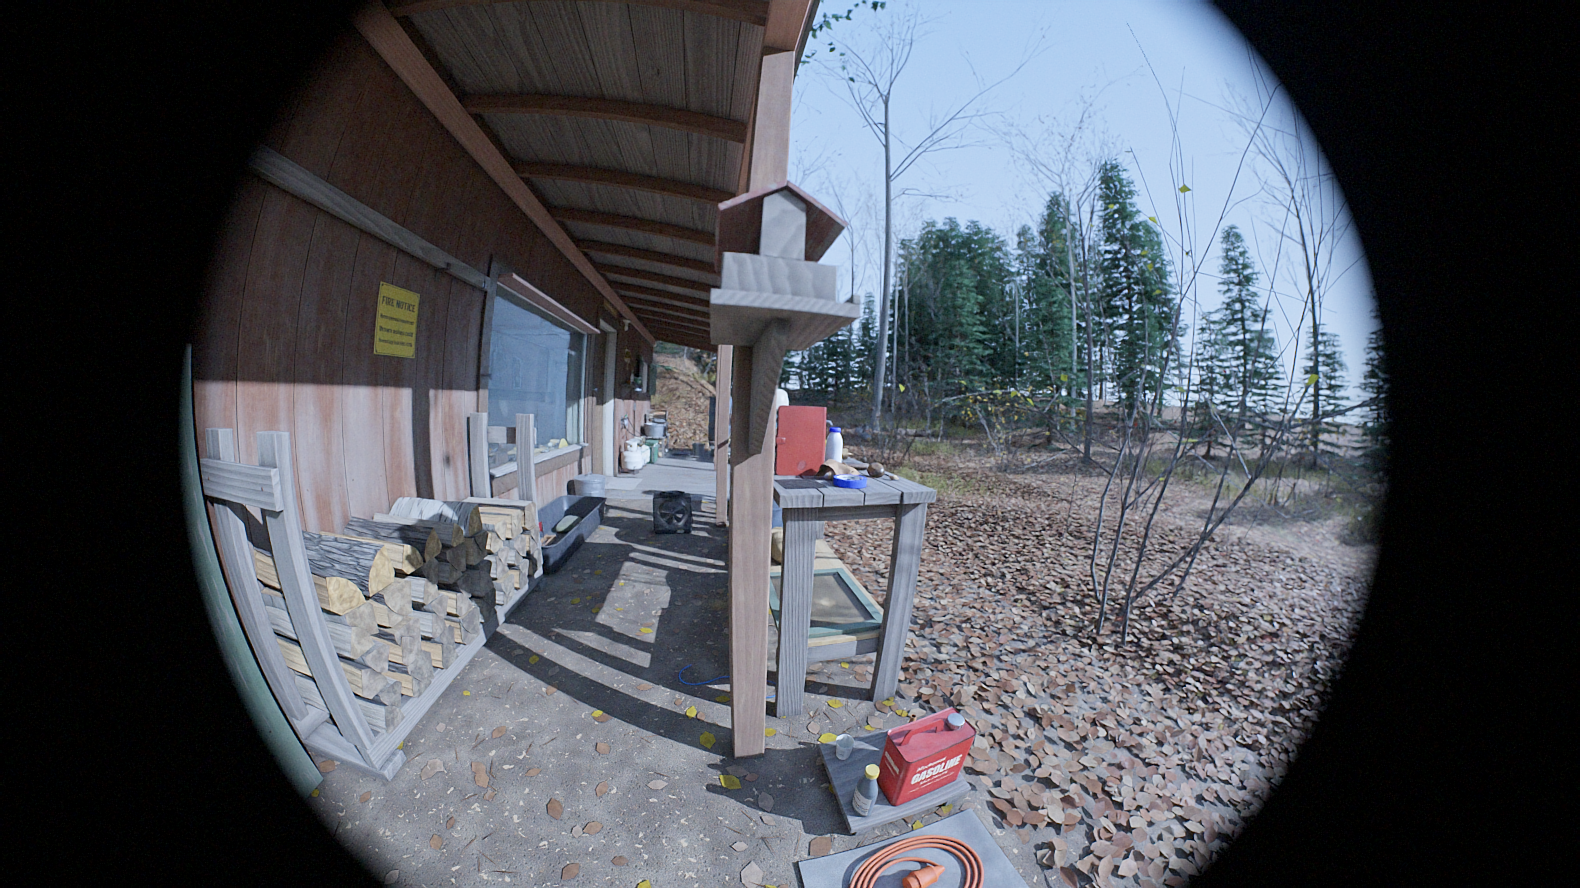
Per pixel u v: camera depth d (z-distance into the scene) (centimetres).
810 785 71.6
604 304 366.3
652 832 53.2
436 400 122.9
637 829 53.2
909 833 54.4
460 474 142.1
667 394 1107.0
